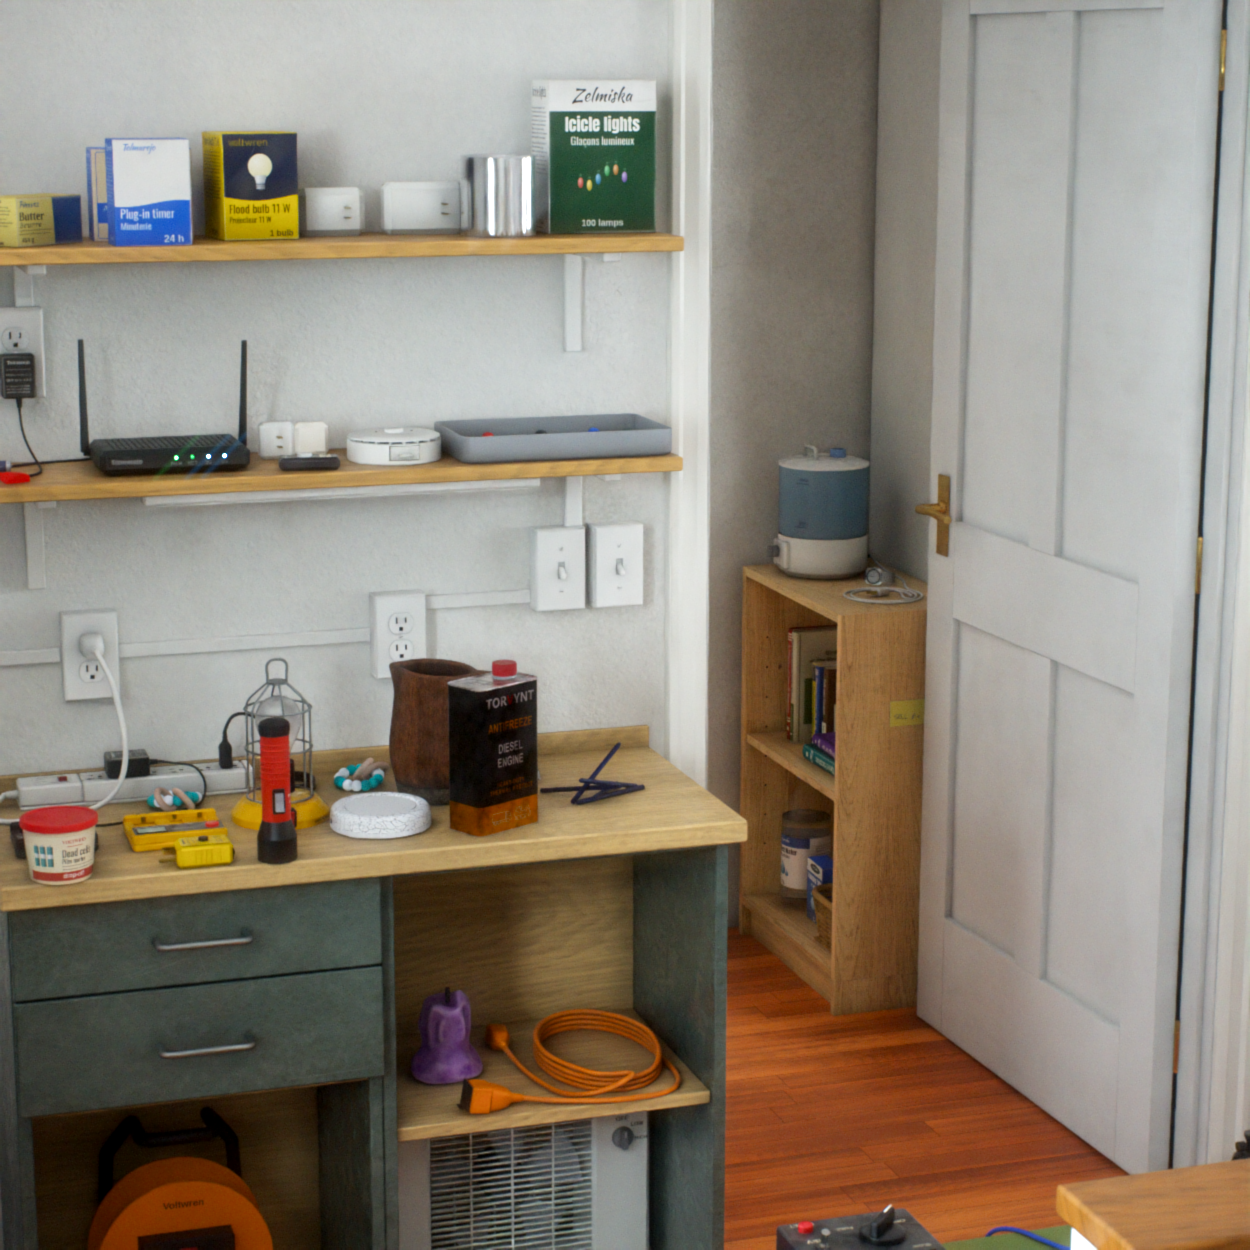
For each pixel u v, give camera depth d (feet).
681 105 11.828
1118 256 13.936
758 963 17.854
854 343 18.028
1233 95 12.922
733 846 18.489
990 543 15.423
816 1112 15.316
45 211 10.631
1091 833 14.629
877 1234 7.750
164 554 11.562
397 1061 11.943
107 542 11.474
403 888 12.147
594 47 11.715
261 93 11.302
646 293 12.015
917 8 17.057
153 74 11.147
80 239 10.814
